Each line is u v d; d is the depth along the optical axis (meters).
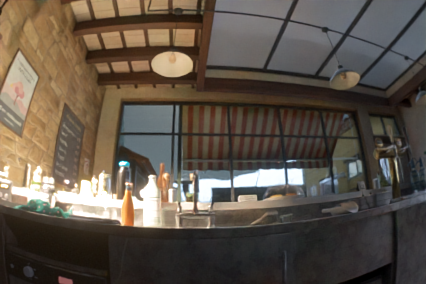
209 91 3.525
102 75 3.173
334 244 0.697
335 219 0.709
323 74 3.765
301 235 0.700
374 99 3.884
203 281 0.604
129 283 0.572
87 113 2.927
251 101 3.865
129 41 2.673
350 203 0.951
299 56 3.354
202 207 1.183
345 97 3.765
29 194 0.973
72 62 2.294
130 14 2.253
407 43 2.645
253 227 0.676
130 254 0.606
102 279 0.561
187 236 0.646
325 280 0.647
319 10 2.439
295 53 3.292
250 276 0.622
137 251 0.612
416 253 0.681
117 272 0.578
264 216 0.822
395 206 0.749
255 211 1.241
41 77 1.666
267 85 3.607
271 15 2.607
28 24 1.261
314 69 3.646
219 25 2.790
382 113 4.233
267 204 1.226
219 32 2.913
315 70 3.671
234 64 3.579
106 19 2.192
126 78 3.195
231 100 3.823
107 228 0.621
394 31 2.488
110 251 0.599
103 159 3.207
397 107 4.347
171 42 2.745
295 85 3.684
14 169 1.307
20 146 1.410
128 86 3.632
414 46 2.658
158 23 2.231
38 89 1.650
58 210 0.724
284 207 1.265
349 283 0.724
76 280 0.542
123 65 3.115
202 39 2.481
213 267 0.623
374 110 4.167
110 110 3.485
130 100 3.667
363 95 3.864
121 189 1.184
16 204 0.705
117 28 2.211
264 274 0.628
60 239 1.009
